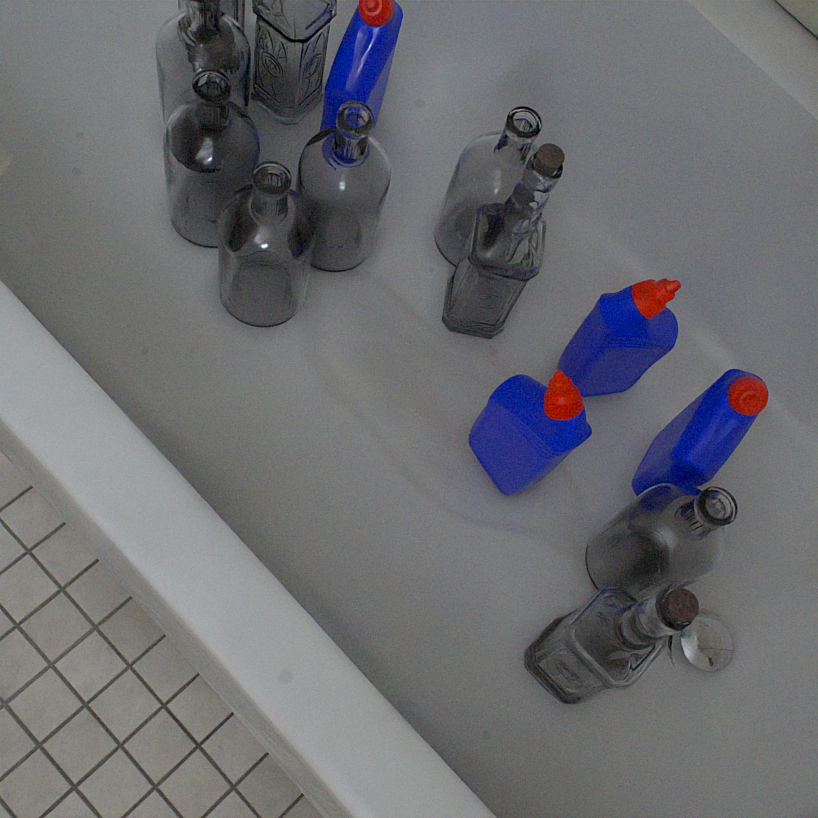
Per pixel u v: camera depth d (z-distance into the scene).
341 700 0.742
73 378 0.789
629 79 1.110
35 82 1.177
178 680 1.113
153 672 1.112
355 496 1.080
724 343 1.191
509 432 1.013
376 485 1.088
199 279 1.134
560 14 1.125
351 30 1.072
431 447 1.113
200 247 1.147
